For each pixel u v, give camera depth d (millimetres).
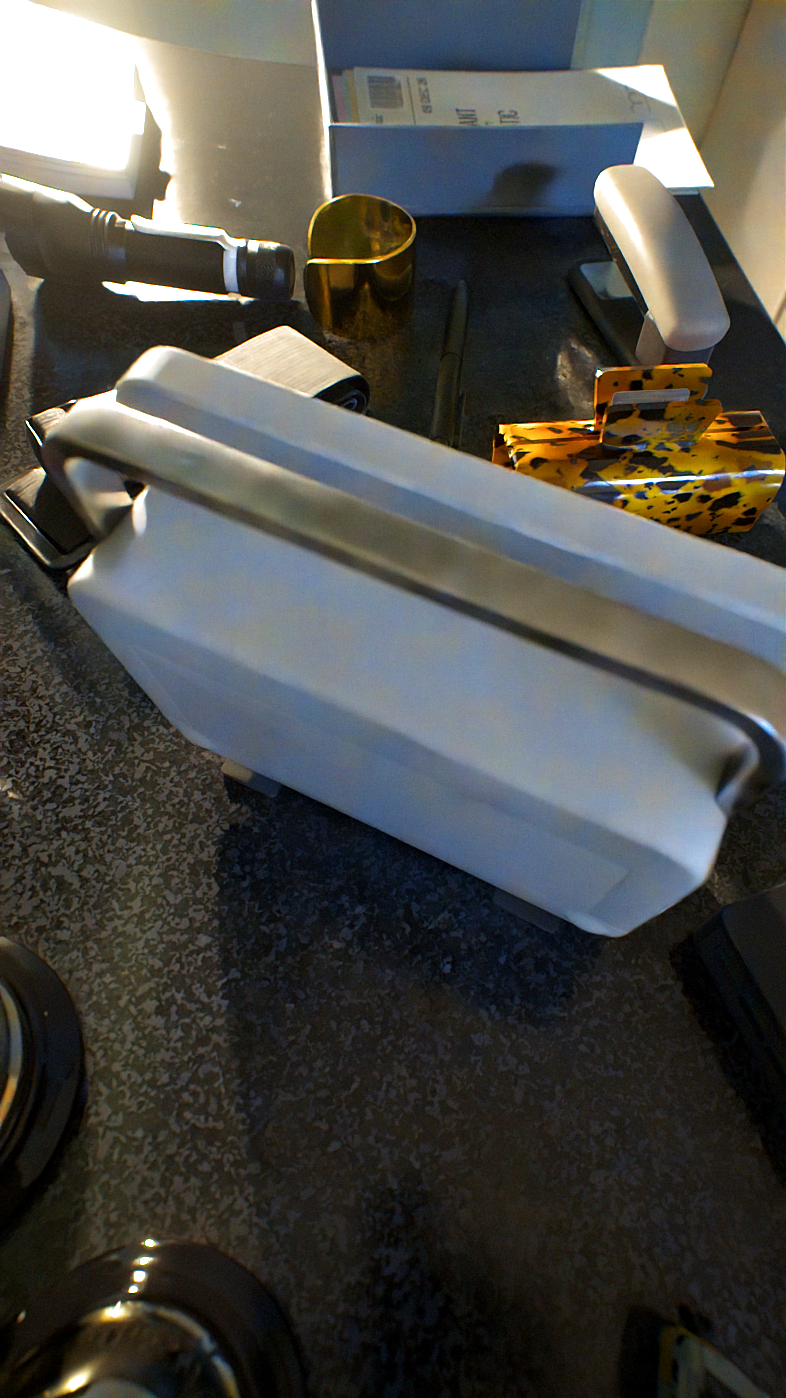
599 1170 196
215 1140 195
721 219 1499
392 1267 183
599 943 228
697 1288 185
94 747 253
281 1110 200
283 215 440
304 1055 207
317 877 233
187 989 214
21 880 228
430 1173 194
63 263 370
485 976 221
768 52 1375
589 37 1322
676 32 1460
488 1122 201
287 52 1295
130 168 437
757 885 240
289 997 215
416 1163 195
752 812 254
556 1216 191
